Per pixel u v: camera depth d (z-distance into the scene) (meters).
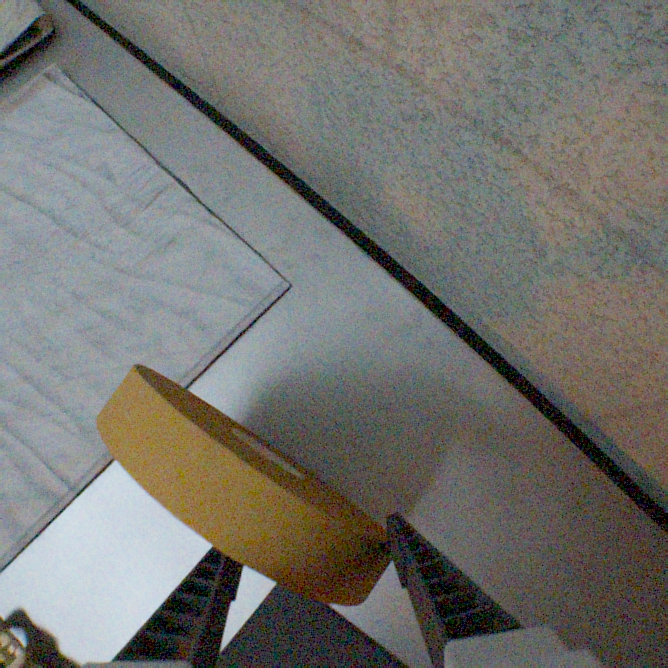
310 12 0.217
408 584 0.153
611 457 0.318
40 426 0.324
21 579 0.296
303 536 0.159
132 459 0.164
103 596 0.289
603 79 0.130
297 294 0.342
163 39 0.403
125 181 0.380
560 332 0.259
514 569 0.276
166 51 0.422
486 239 0.253
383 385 0.318
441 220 0.276
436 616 0.116
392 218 0.327
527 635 0.100
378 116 0.244
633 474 0.308
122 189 0.378
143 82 0.419
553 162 0.173
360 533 0.170
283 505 0.157
